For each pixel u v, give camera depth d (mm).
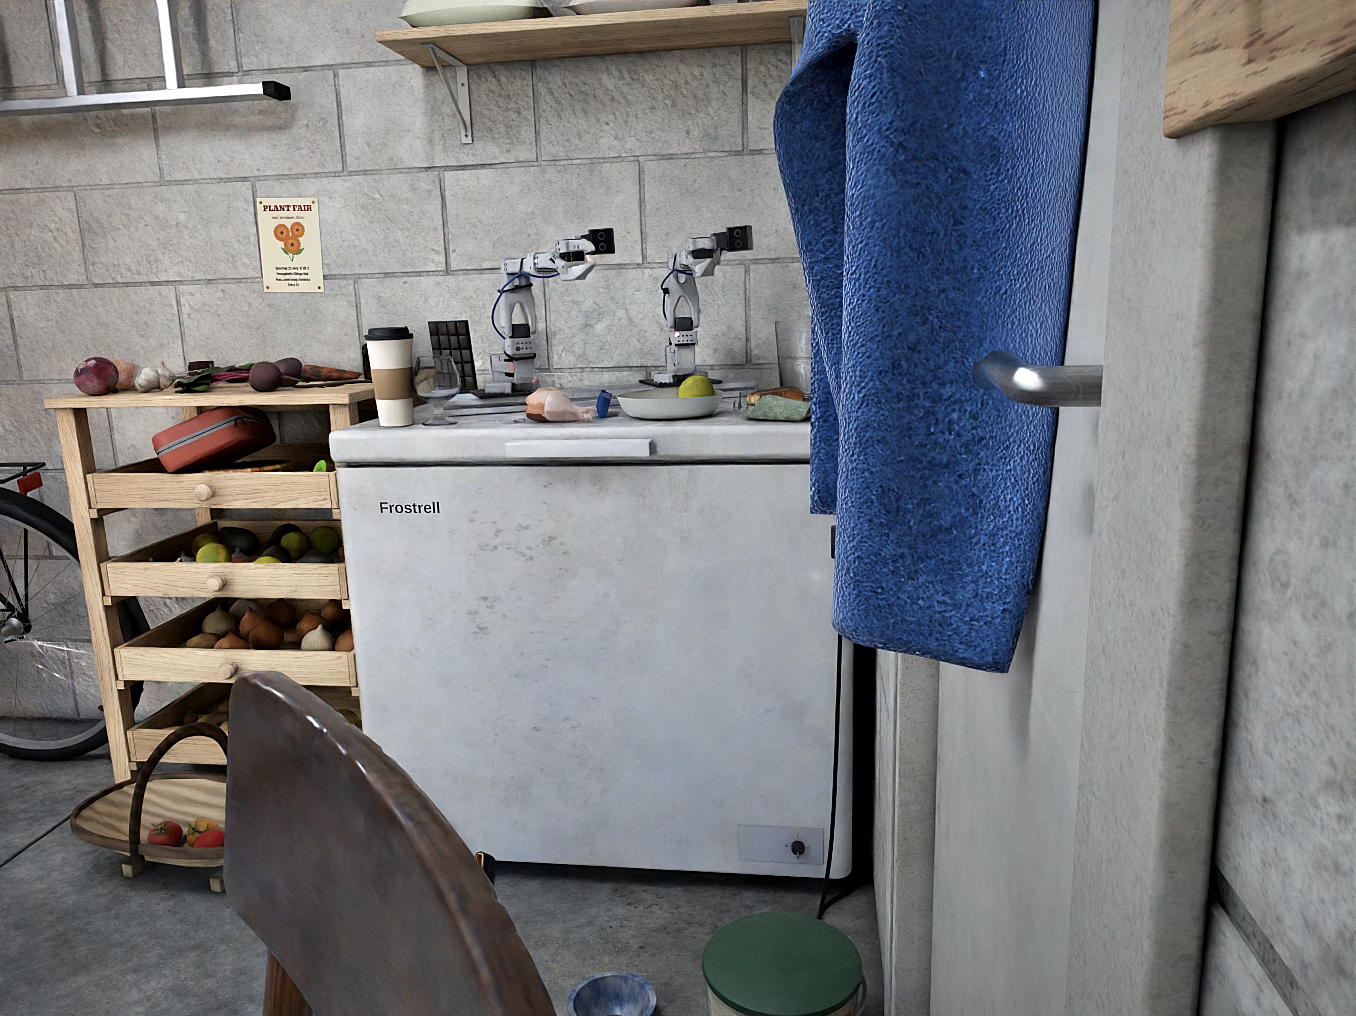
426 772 1833
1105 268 472
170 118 2272
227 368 2085
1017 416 596
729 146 2109
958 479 630
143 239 2343
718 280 2172
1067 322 543
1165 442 259
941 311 614
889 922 1215
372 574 1763
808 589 1654
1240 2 204
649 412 1696
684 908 1761
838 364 655
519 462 1700
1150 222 271
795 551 1643
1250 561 246
